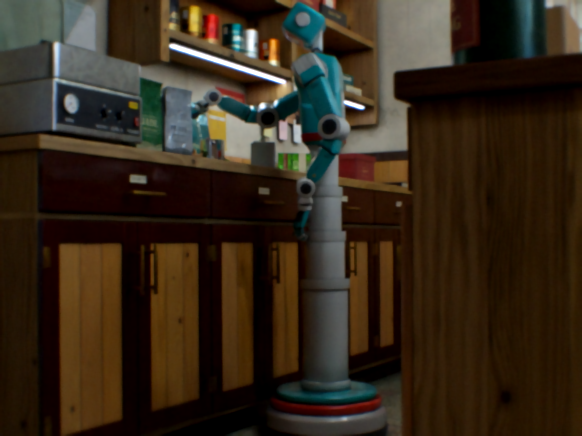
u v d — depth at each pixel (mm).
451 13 1267
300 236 2667
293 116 3955
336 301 2732
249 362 2778
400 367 4094
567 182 1157
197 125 3178
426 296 1256
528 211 1183
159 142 2496
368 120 4276
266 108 2936
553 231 1166
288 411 2658
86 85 2129
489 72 1193
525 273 1184
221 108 2934
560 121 1163
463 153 1231
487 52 1206
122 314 2228
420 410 1257
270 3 3445
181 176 2454
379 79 4315
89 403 2113
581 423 1143
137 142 2302
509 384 1193
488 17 1206
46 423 1965
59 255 2020
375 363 3707
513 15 1199
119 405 2212
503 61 1184
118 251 2220
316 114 2615
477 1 1214
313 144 2742
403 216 1278
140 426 2273
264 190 2860
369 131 4339
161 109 2555
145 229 2307
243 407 2764
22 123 2074
